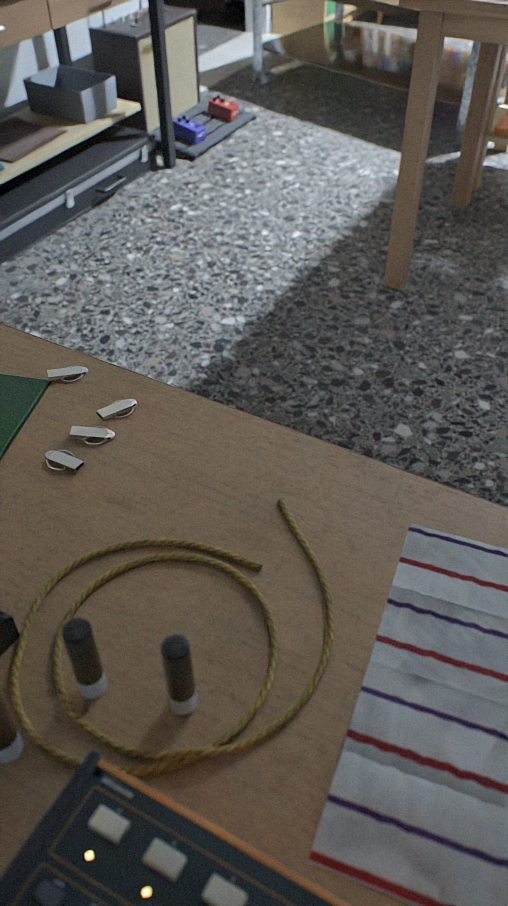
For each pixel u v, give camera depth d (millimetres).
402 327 2137
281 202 2719
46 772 468
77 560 580
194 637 536
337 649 529
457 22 1787
